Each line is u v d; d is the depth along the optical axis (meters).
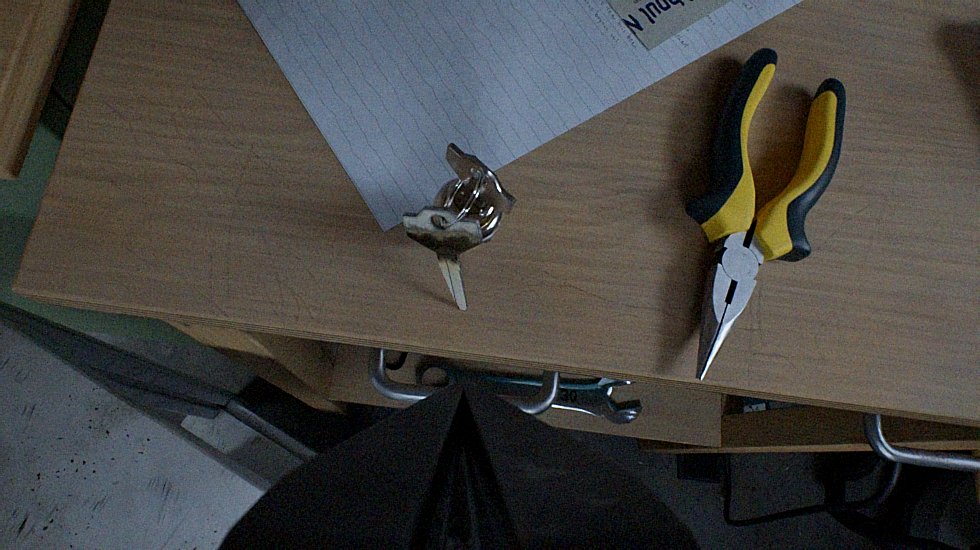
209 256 0.257
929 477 1.121
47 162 0.351
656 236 0.286
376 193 0.274
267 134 0.275
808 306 0.286
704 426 0.864
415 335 0.259
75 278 0.248
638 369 0.268
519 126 0.292
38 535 0.352
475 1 0.308
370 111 0.284
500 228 0.277
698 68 0.315
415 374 0.832
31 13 0.277
